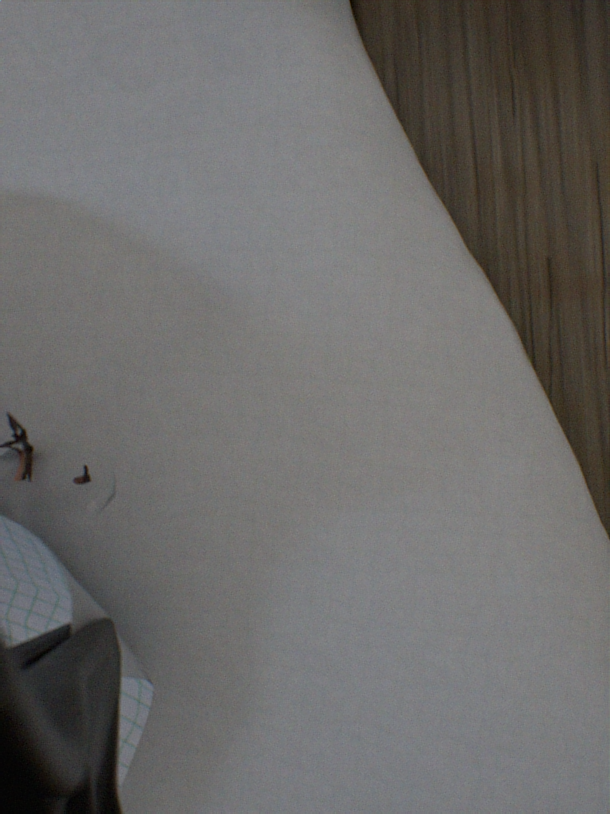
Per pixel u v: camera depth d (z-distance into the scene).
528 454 0.176
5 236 0.194
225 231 0.170
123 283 0.179
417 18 0.203
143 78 0.184
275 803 0.191
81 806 0.097
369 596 0.172
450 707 0.176
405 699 0.178
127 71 0.186
